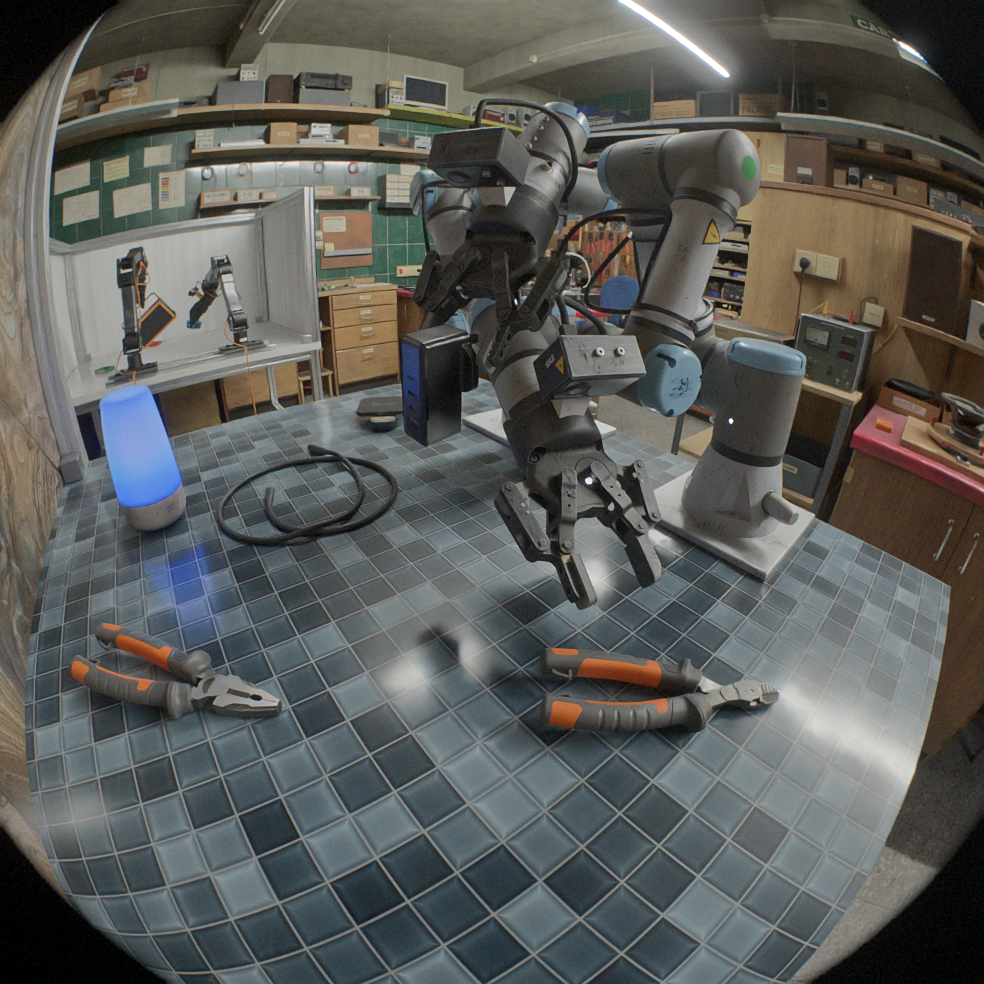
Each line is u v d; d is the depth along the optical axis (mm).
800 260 1362
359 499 546
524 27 2518
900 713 256
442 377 357
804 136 1291
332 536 487
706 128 3013
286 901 168
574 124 378
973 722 855
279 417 812
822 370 1206
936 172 1697
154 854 169
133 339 1474
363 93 3047
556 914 175
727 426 468
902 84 1481
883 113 1980
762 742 264
